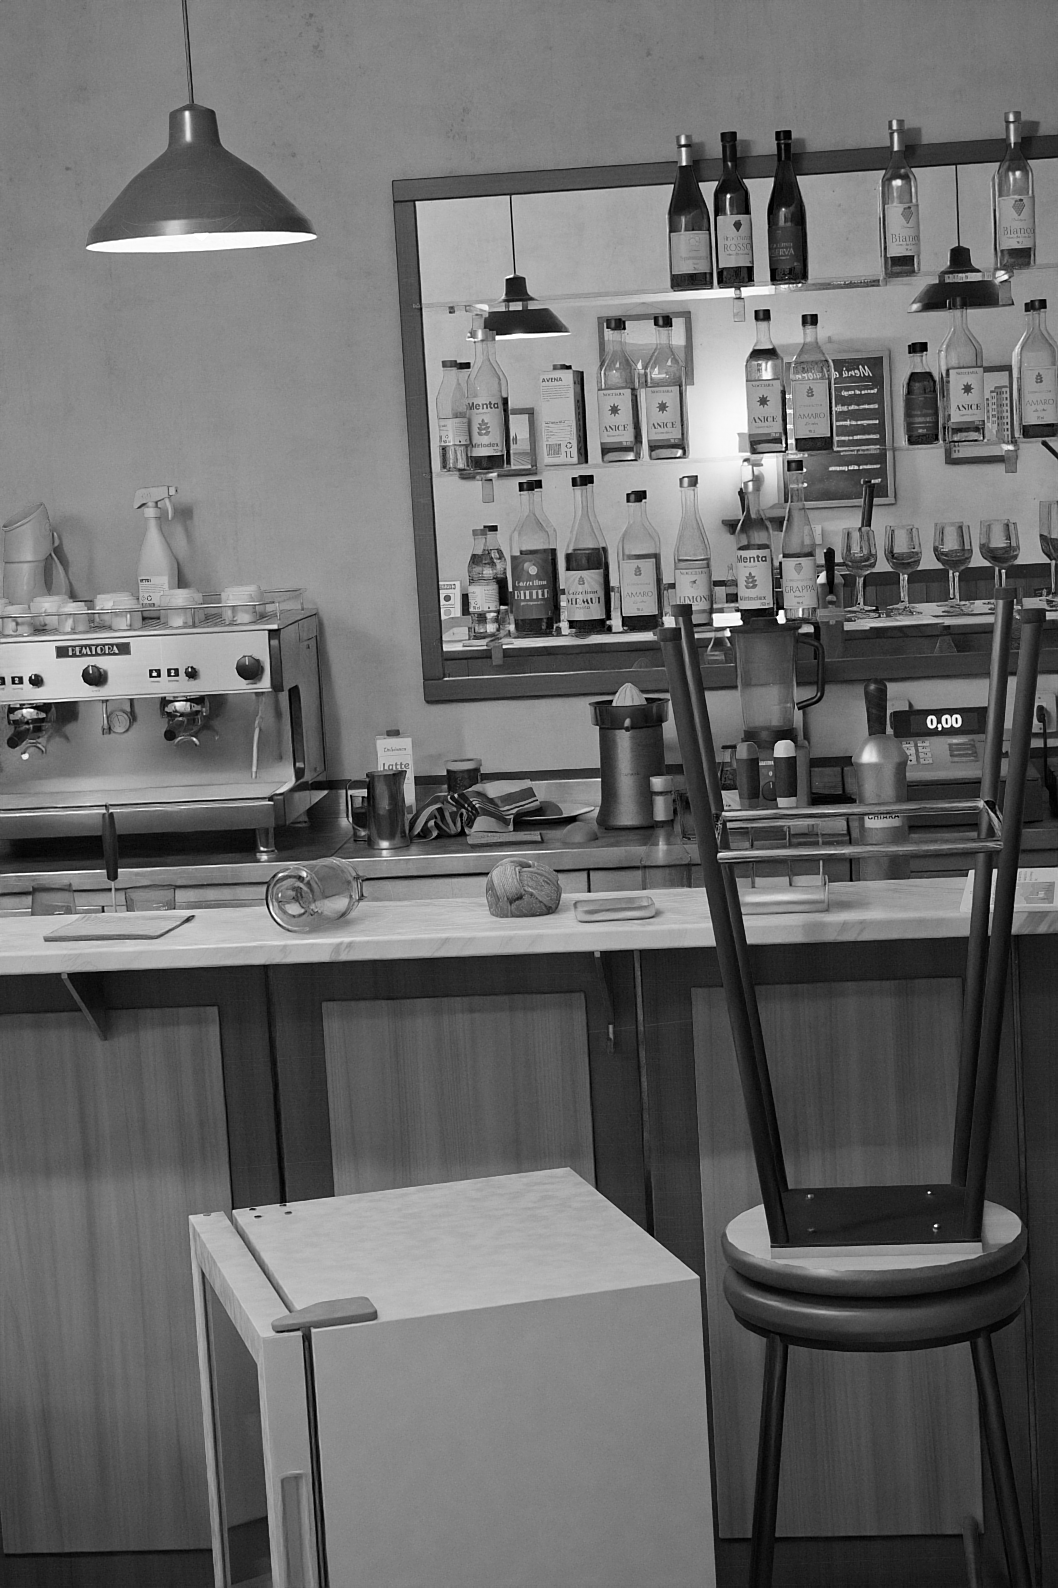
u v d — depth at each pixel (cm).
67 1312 391.7
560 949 355.9
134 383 604.9
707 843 307.8
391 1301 288.6
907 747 560.5
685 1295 290.6
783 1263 317.1
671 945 354.6
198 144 367.8
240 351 602.0
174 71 595.6
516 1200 323.6
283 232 363.4
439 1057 382.3
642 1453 291.2
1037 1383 381.3
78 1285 391.1
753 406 582.1
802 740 573.0
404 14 589.8
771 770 563.4
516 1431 287.4
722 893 309.3
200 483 606.4
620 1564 291.9
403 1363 283.6
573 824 557.3
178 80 595.8
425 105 591.9
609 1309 288.6
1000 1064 376.2
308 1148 386.2
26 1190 390.0
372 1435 283.5
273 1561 284.8
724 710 602.7
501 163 592.0
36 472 609.3
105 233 363.2
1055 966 373.8
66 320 604.5
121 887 555.7
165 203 360.4
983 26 579.8
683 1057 379.9
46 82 598.3
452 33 589.5
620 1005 379.7
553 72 588.7
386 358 599.4
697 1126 381.0
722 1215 381.6
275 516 605.9
